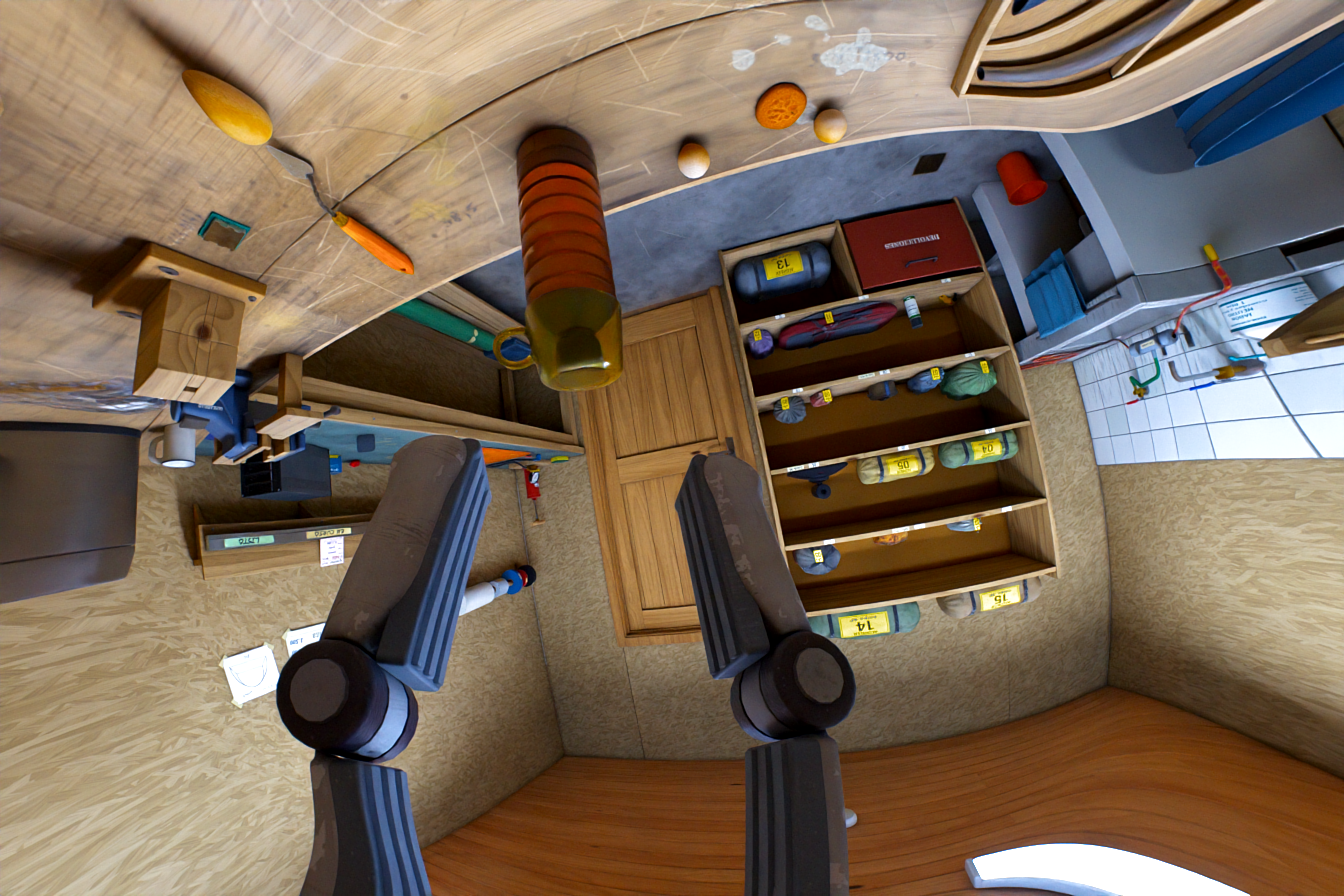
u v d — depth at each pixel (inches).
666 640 82.83
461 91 7.73
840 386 67.03
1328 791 31.74
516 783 69.01
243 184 6.88
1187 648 39.47
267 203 8.14
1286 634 32.15
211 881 22.79
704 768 75.09
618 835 52.25
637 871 42.51
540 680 86.64
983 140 45.44
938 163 51.88
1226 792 30.40
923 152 49.49
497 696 71.89
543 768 78.44
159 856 21.38
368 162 8.83
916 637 70.58
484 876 38.70
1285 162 27.09
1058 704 60.73
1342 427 27.51
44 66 5.04
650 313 91.54
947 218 60.54
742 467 2.66
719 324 84.37
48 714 19.22
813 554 65.74
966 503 68.18
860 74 8.81
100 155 5.82
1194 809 28.84
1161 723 39.06
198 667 24.39
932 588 60.71
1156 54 7.04
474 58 6.88
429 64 6.55
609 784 71.05
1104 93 7.94
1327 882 25.79
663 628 85.41
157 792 21.34
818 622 64.38
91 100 5.25
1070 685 60.43
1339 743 32.33
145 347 8.22
